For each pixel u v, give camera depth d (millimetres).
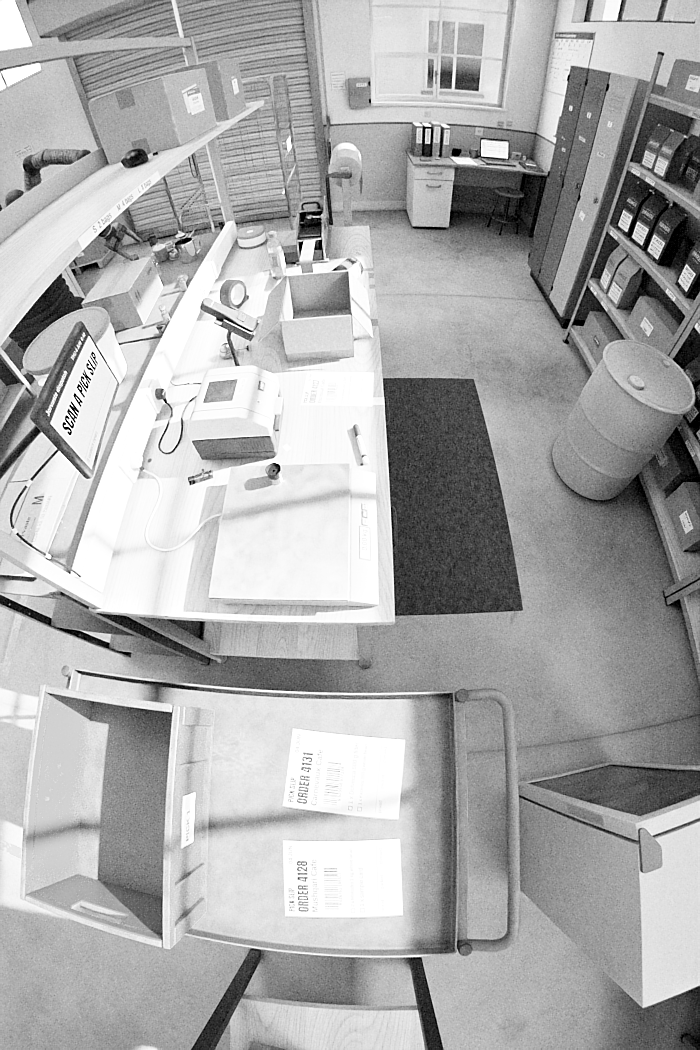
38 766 520
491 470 2045
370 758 654
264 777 646
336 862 562
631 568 1721
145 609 866
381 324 2741
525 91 2570
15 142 2716
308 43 2302
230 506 916
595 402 1543
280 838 589
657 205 1372
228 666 1654
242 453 1034
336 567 826
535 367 2445
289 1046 682
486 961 968
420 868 547
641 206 1487
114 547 952
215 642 1512
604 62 1617
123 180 582
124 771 640
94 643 1430
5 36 1777
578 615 1641
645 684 1445
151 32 2059
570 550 1800
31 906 1074
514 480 2017
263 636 1515
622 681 1469
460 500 1966
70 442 562
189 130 733
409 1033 693
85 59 2139
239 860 569
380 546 907
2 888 1098
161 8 1878
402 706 698
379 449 1041
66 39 1925
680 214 1264
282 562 839
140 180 552
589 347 2305
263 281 1538
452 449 2124
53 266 386
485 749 1411
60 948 986
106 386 686
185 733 587
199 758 625
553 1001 828
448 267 3159
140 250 3996
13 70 2096
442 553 1836
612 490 1794
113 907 441
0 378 2686
